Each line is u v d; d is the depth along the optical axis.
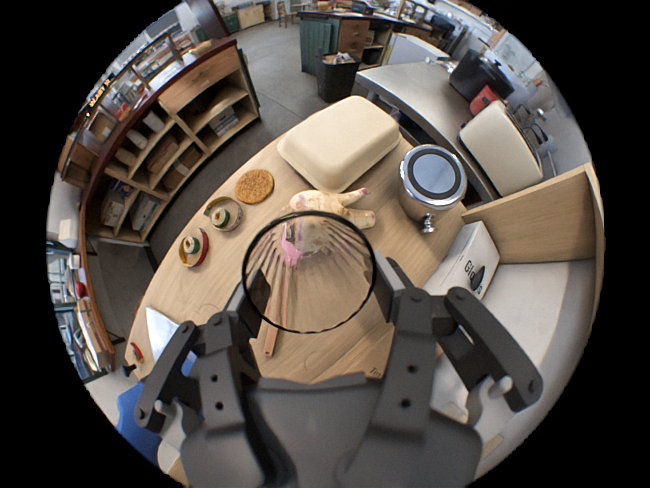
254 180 0.287
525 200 0.136
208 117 0.844
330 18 0.525
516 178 0.231
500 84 0.173
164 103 0.428
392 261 0.086
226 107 0.864
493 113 0.180
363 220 0.256
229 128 1.144
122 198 0.638
